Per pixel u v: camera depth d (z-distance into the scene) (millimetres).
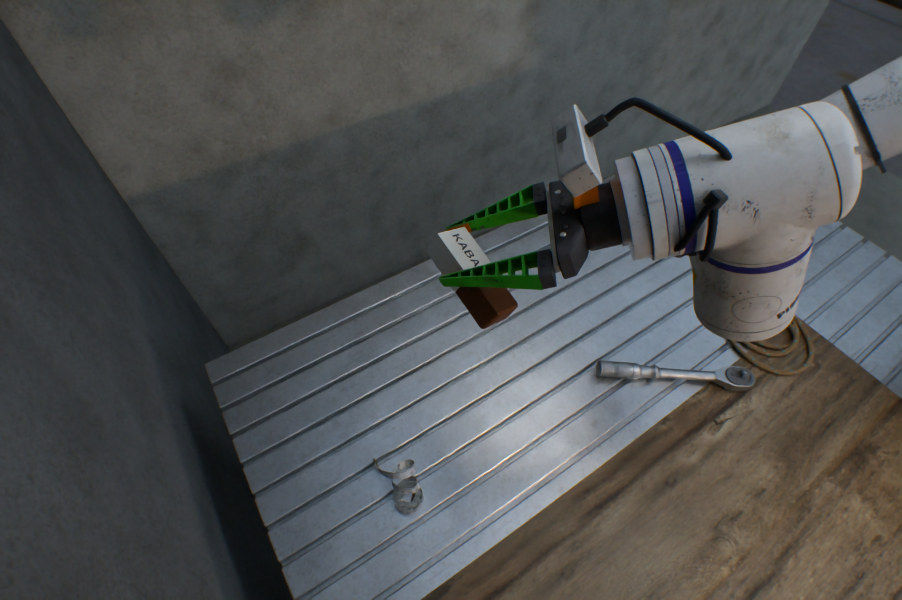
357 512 619
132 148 1106
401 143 1556
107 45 938
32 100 790
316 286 1817
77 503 384
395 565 580
